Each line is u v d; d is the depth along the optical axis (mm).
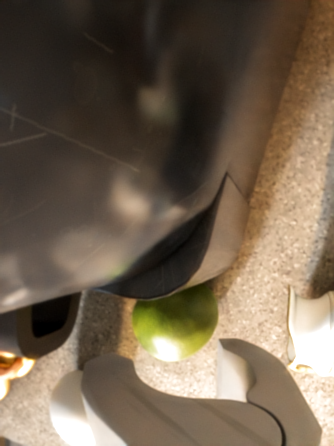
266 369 162
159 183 86
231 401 138
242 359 172
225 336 344
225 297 330
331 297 282
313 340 280
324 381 363
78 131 51
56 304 256
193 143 92
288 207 301
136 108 58
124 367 157
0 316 193
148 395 135
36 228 60
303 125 274
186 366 355
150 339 273
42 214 58
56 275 78
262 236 310
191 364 354
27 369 336
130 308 332
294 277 325
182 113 75
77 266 84
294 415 135
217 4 66
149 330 269
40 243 64
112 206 72
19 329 200
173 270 162
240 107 126
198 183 116
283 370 163
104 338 342
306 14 209
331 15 236
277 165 287
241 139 159
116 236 87
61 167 53
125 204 77
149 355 350
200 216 146
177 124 76
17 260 63
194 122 85
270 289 328
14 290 72
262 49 121
